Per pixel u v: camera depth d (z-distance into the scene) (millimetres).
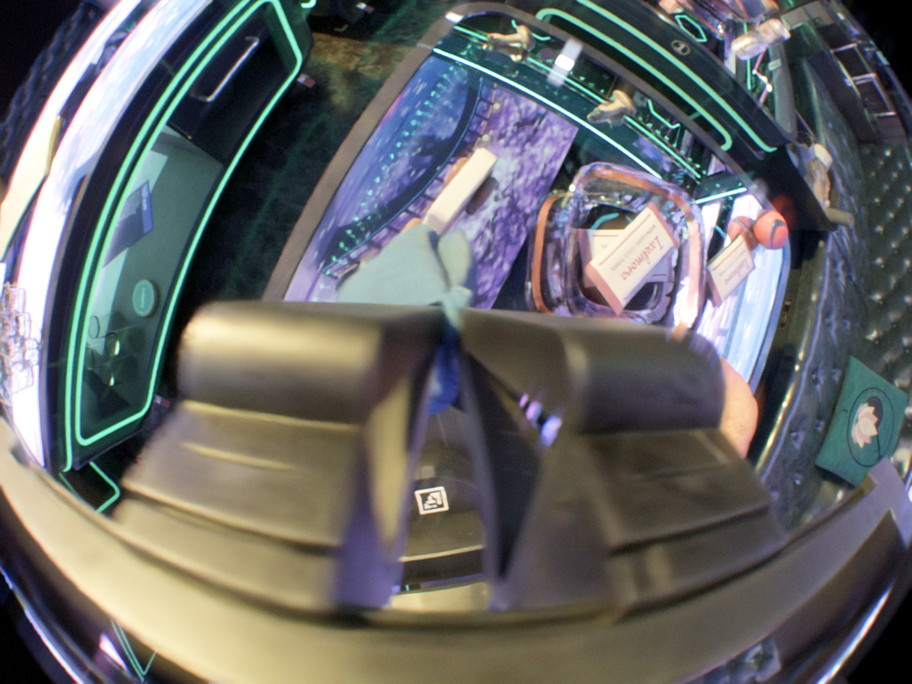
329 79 862
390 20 851
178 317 888
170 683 794
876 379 615
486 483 65
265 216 895
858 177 738
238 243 893
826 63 504
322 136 887
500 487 62
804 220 701
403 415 74
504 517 59
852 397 694
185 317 892
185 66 351
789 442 733
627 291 361
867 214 748
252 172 871
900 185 446
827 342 721
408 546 286
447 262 149
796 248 862
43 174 237
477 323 75
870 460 546
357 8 756
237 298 911
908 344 505
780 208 758
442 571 274
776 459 722
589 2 422
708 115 546
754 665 575
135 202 673
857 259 731
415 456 73
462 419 396
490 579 59
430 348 81
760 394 854
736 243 422
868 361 756
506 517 59
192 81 402
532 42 338
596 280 361
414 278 115
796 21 777
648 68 526
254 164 869
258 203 887
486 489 65
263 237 902
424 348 70
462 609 242
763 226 394
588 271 360
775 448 721
